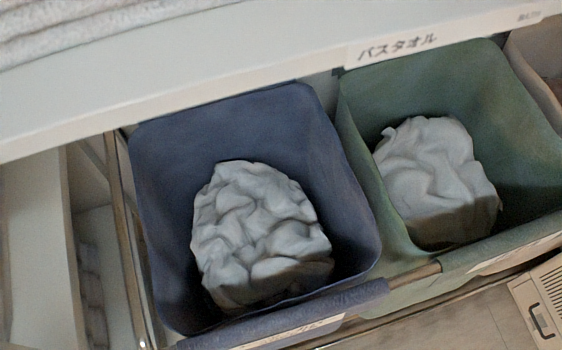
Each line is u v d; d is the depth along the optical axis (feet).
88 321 2.656
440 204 2.787
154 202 2.708
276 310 2.123
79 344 1.757
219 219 2.790
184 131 2.732
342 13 0.868
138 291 1.950
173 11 0.826
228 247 2.735
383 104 3.214
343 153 2.396
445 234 2.783
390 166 2.916
